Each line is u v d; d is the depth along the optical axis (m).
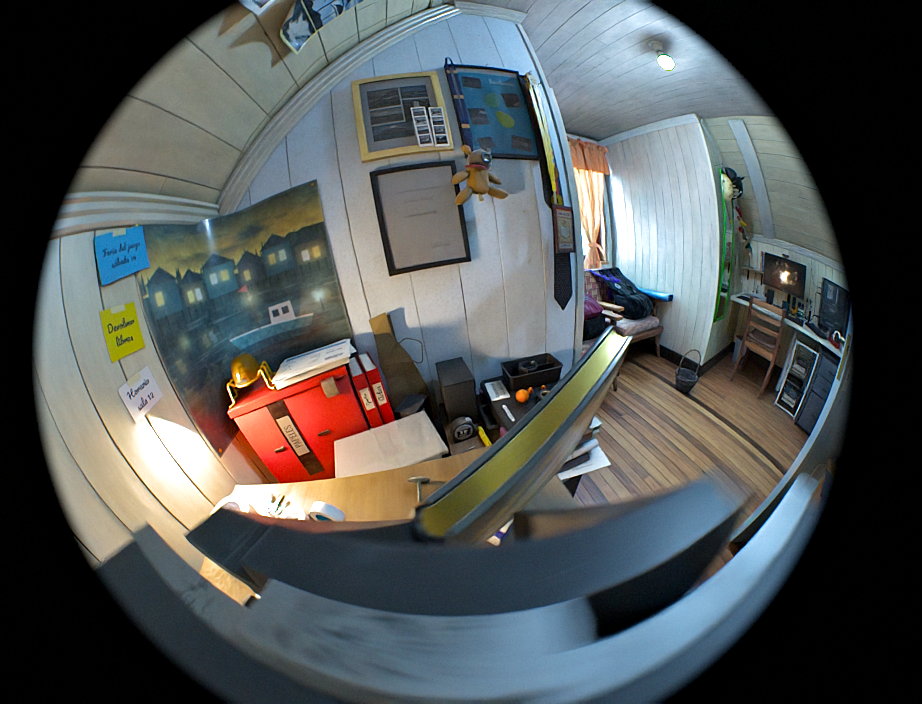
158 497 0.177
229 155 0.342
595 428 0.646
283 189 0.499
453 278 0.710
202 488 0.307
